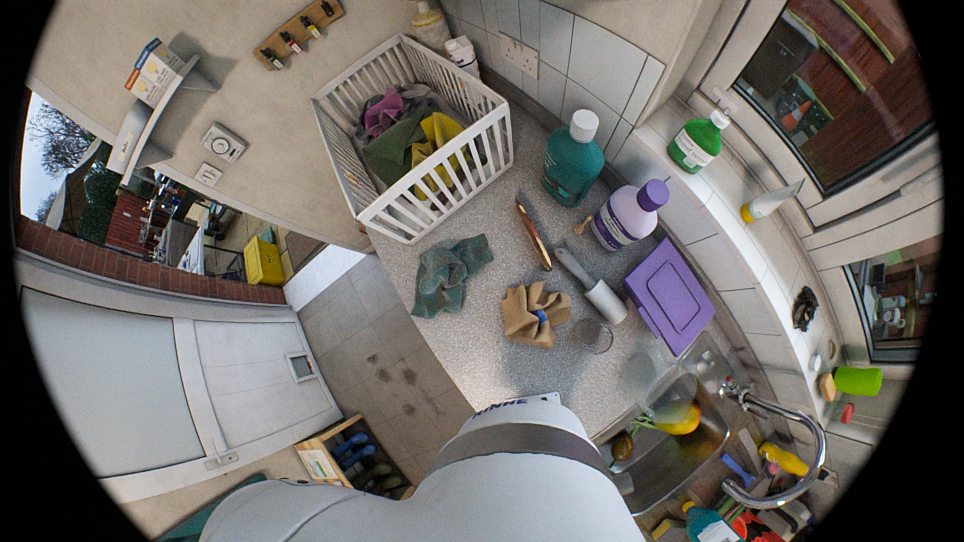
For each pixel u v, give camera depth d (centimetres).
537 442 5.3
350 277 157.7
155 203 220.5
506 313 47.8
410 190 53.9
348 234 130.6
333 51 56.2
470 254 54.9
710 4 15.1
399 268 58.8
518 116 69.3
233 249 198.2
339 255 166.0
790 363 15.7
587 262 51.1
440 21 56.3
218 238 201.4
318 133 74.2
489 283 53.6
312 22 44.3
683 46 20.4
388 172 52.2
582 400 39.5
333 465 69.1
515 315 45.4
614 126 42.8
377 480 94.3
